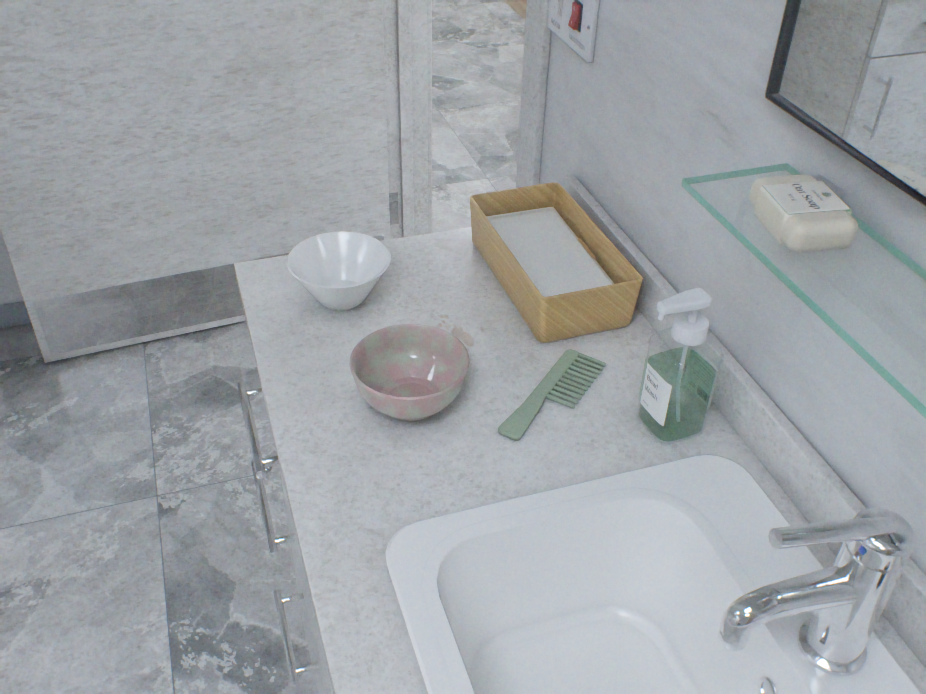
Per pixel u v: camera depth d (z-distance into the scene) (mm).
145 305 2402
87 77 2020
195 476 2097
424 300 1145
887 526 653
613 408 994
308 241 1139
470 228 1284
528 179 1430
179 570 1890
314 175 2371
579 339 1089
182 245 2344
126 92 2071
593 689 858
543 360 1057
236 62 2125
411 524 845
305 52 2173
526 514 858
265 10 2082
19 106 2002
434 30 4417
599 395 1011
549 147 1362
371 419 973
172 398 2304
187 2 2009
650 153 1073
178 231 2317
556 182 1248
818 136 787
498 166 3324
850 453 821
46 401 2286
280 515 2011
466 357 962
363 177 2429
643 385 950
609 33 1117
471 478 909
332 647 756
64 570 1884
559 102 1298
